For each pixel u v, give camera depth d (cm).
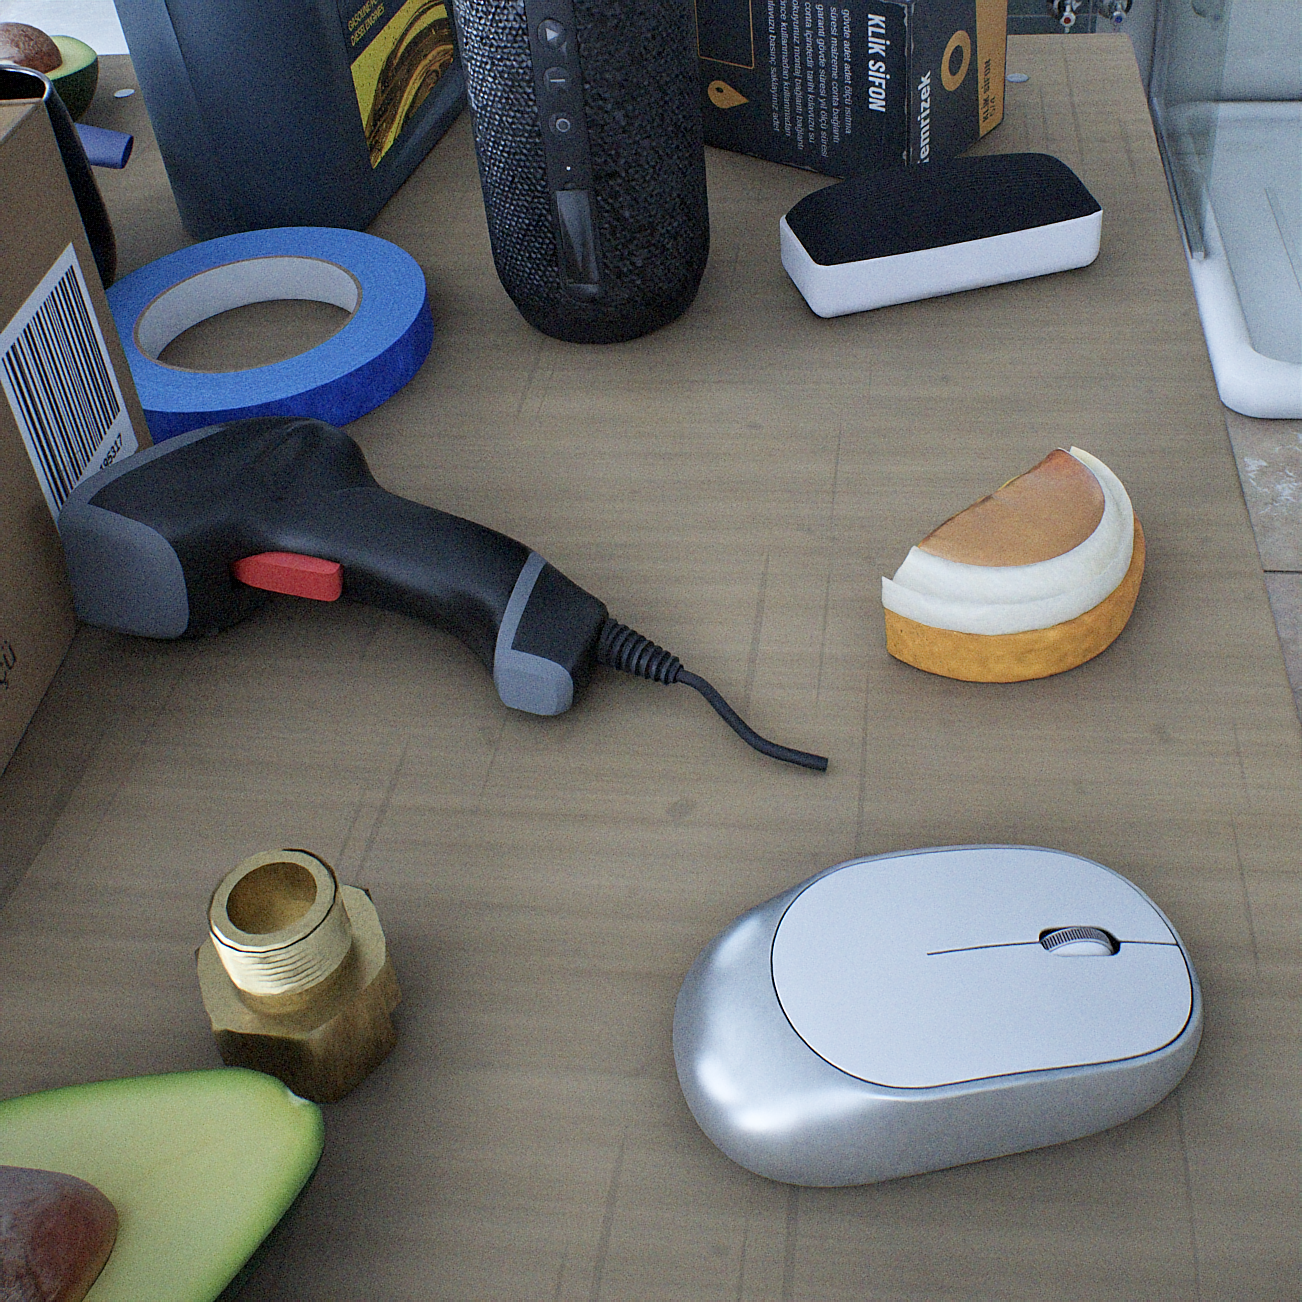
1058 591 40.4
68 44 77.0
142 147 73.1
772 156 66.9
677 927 36.0
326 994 31.7
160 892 37.8
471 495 49.7
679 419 52.3
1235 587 43.9
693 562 46.4
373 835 38.8
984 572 40.5
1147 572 44.6
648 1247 30.1
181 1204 28.5
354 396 53.1
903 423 51.2
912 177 56.0
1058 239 56.7
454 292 60.1
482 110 52.3
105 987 35.7
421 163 69.5
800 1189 30.8
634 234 53.5
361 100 63.3
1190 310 55.5
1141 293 56.7
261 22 57.7
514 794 39.6
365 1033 32.3
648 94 51.1
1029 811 38.0
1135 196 62.6
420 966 35.6
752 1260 29.7
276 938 30.7
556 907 36.7
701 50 66.3
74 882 38.2
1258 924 34.9
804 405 52.4
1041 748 39.6
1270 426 190.9
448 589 42.5
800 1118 29.6
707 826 38.3
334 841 38.7
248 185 61.6
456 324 58.2
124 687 43.7
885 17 60.1
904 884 33.0
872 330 55.9
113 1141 29.5
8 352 42.0
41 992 35.7
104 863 38.6
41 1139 29.5
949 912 32.3
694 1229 30.3
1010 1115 29.8
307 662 44.0
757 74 65.2
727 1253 29.9
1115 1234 29.6
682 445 51.1
